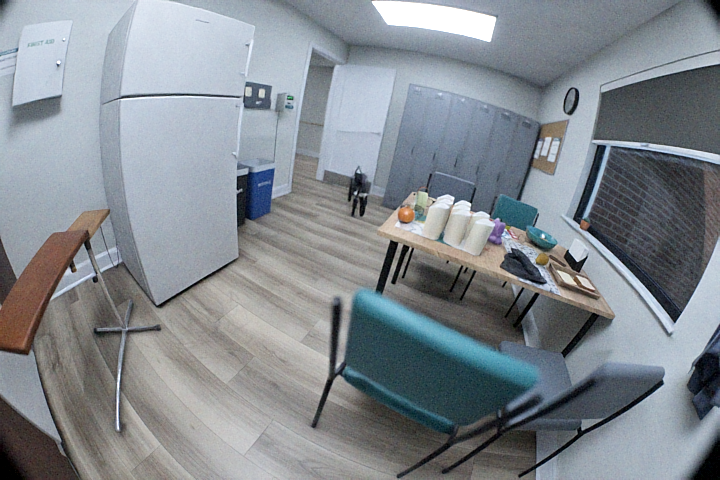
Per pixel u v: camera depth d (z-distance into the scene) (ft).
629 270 2.224
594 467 0.835
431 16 5.541
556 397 1.269
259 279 5.276
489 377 1.028
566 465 1.308
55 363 1.331
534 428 1.548
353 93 11.138
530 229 4.260
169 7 1.756
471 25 5.273
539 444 2.141
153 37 1.852
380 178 12.762
